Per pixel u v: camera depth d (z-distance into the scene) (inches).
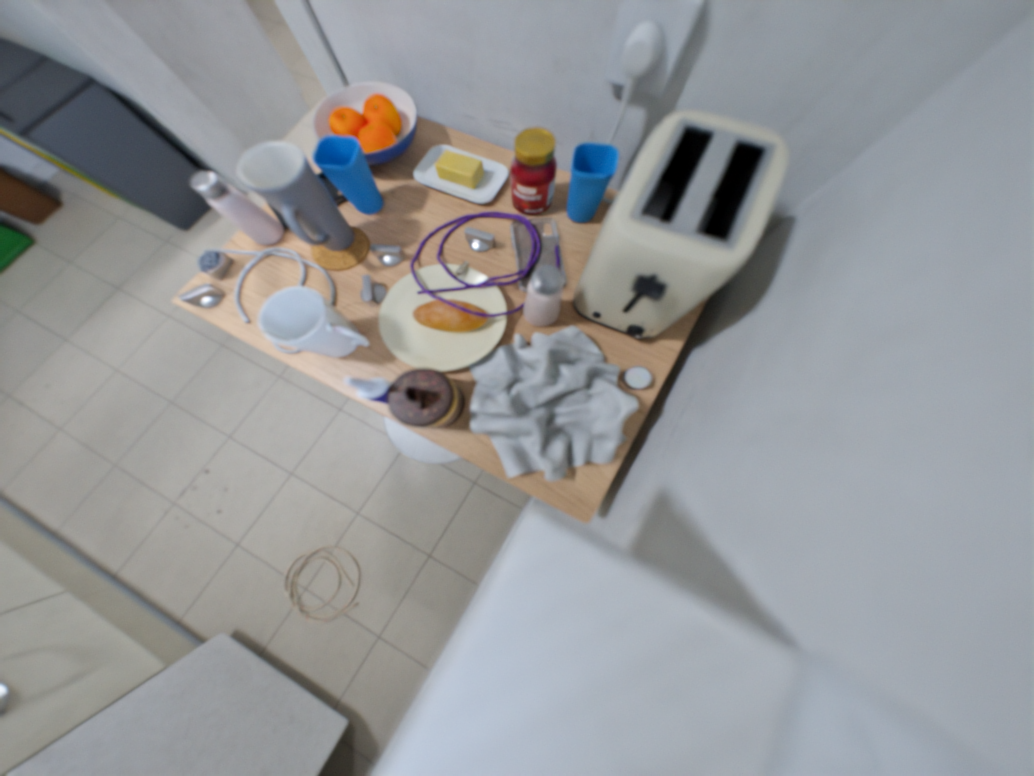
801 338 10.10
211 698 31.46
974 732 3.54
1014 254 5.86
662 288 11.34
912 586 4.64
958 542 4.46
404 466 44.15
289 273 18.86
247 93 52.17
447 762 5.02
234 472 44.50
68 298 52.28
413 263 18.10
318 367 17.31
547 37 14.56
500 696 5.22
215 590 40.78
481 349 16.75
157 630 38.40
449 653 5.53
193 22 43.38
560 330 17.52
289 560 41.47
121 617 37.86
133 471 44.87
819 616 5.48
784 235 15.76
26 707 26.40
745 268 18.15
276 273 18.88
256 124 55.39
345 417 46.11
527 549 5.77
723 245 10.56
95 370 48.92
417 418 13.51
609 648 5.35
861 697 4.48
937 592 4.38
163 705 29.26
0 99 37.71
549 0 13.33
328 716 34.94
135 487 44.31
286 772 29.00
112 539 42.65
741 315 15.14
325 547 41.41
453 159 19.10
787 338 10.78
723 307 17.89
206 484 44.18
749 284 16.34
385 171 20.64
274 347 17.68
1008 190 6.63
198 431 46.11
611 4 12.56
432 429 16.31
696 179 11.26
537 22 14.22
